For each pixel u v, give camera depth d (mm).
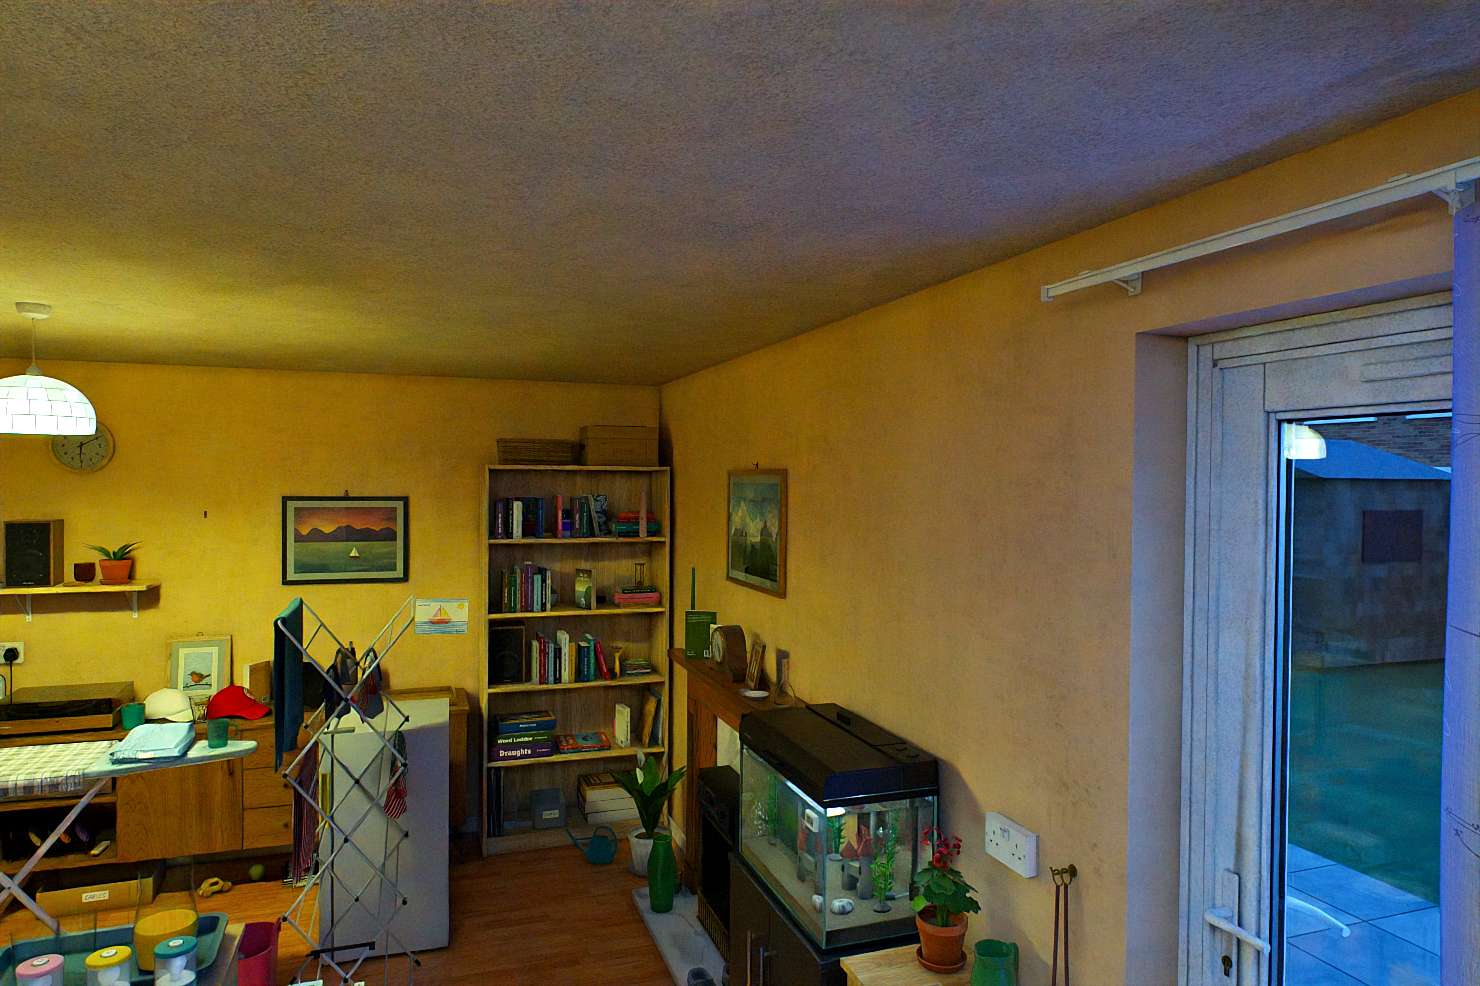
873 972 2064
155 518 4261
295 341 3476
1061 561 1904
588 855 4392
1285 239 1416
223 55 1102
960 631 2255
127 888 3885
